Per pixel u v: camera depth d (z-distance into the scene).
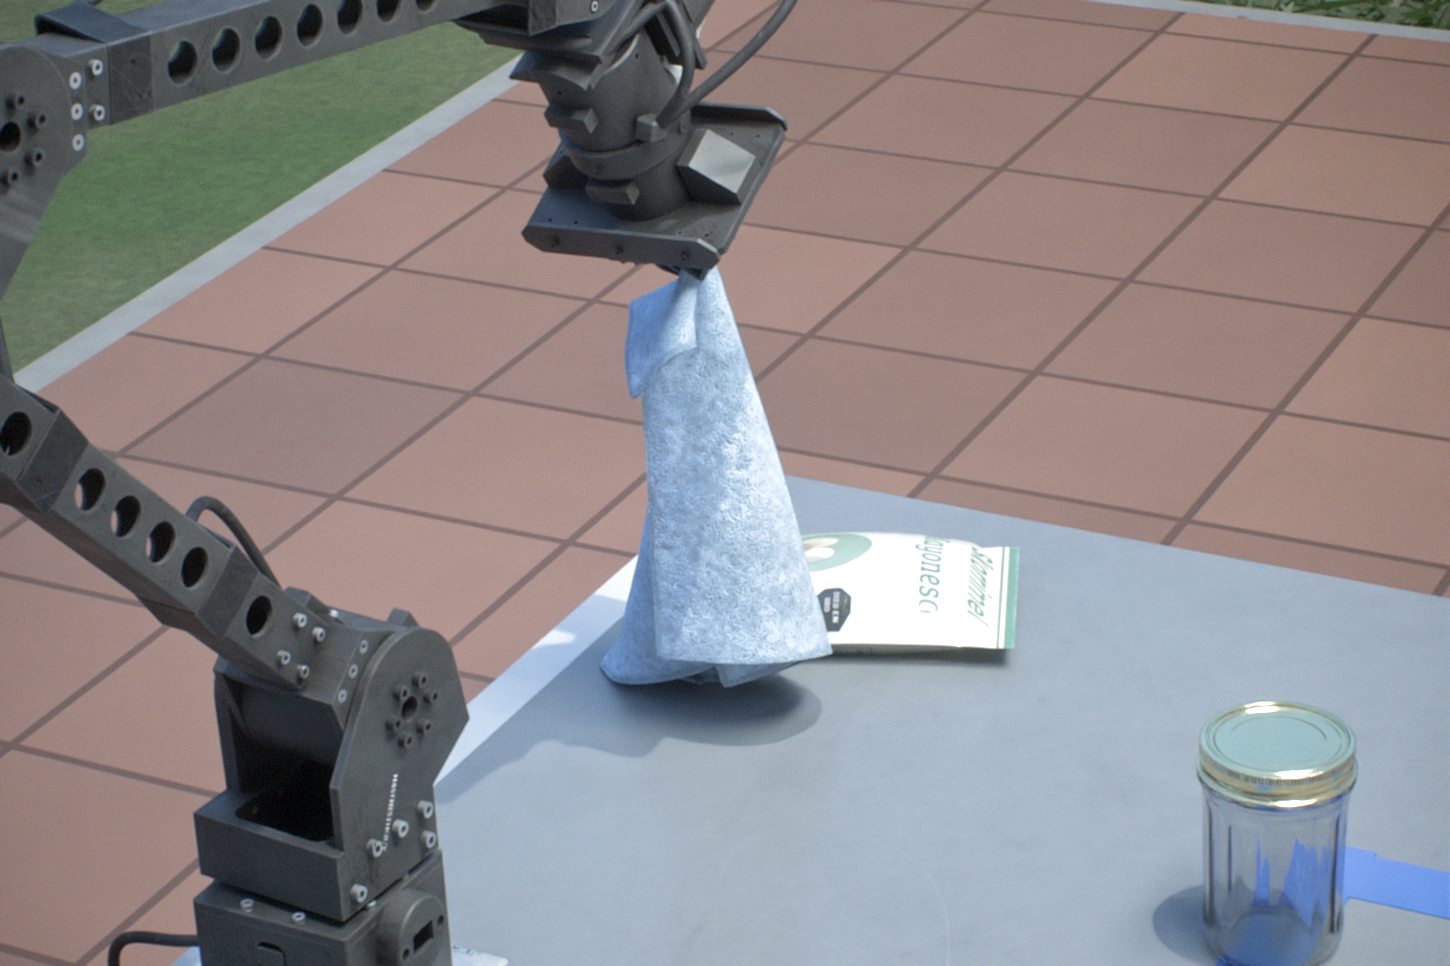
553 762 1.906
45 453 1.415
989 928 1.744
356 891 1.614
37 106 1.338
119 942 1.754
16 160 1.334
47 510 1.425
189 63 1.490
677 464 1.864
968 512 2.148
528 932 1.759
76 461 1.433
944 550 2.029
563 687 1.978
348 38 1.528
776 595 1.877
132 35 1.412
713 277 1.832
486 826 1.850
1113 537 2.111
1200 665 1.968
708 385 1.846
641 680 1.954
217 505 1.638
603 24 1.680
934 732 1.916
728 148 1.748
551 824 1.849
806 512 2.158
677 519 1.872
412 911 1.633
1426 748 1.878
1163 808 1.836
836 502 2.168
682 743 1.917
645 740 1.922
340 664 1.591
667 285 1.844
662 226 1.755
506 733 1.935
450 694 1.651
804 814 1.847
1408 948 1.712
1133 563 2.080
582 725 1.940
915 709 1.939
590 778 1.889
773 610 1.877
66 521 1.438
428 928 1.658
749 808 1.854
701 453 1.858
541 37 1.662
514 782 1.889
